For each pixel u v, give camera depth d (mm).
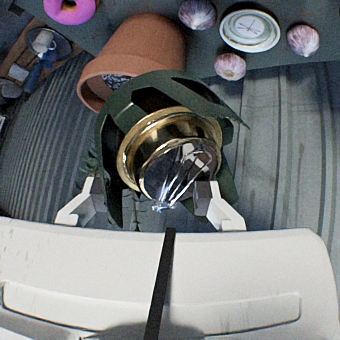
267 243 113
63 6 302
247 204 447
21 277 85
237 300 90
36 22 805
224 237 116
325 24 275
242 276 99
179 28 360
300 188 397
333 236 336
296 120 437
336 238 331
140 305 88
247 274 100
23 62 1134
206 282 97
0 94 1655
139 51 296
